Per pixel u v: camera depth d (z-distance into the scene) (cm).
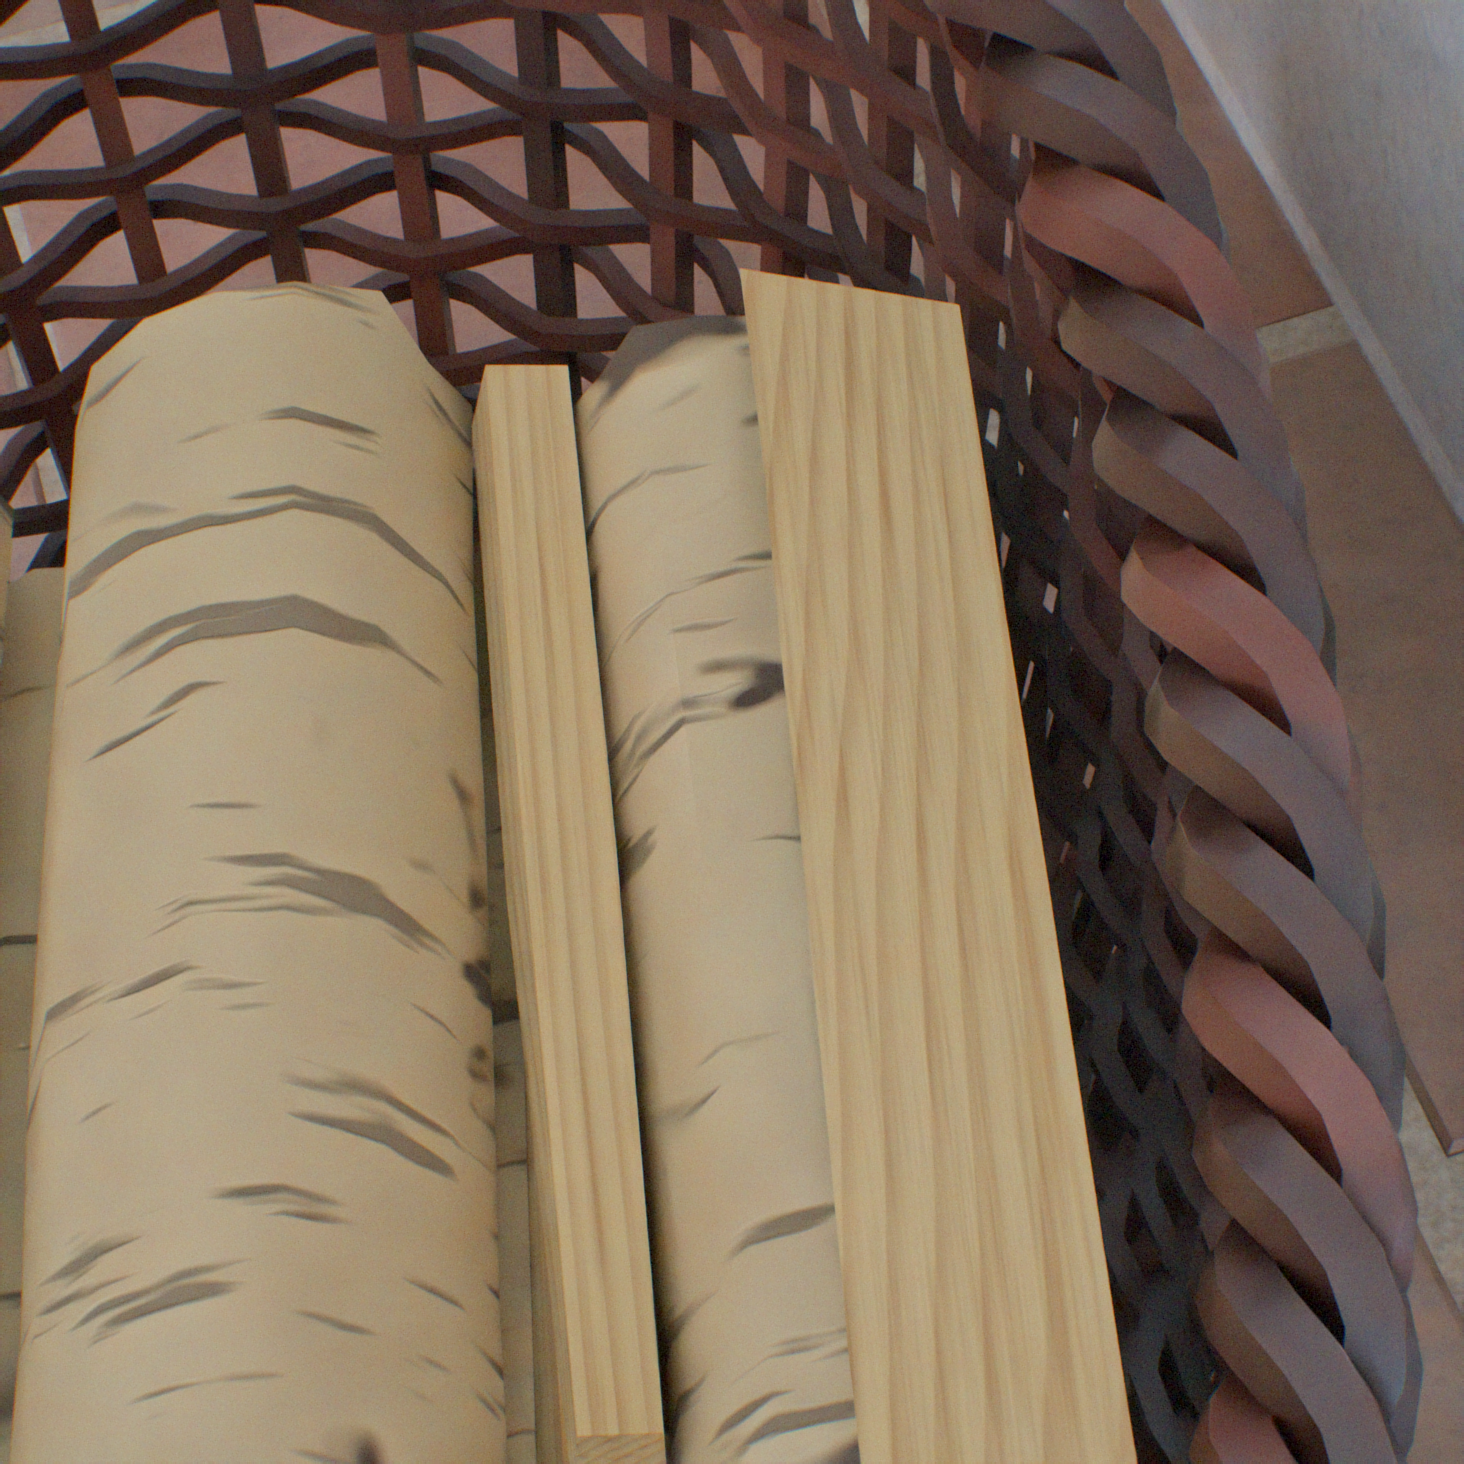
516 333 71.7
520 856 57.0
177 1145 51.6
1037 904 52.0
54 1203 52.5
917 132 62.0
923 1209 48.5
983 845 52.6
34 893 61.1
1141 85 55.1
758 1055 53.3
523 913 56.6
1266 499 51.6
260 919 53.7
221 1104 51.8
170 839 55.0
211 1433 48.7
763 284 59.6
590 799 57.5
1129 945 59.2
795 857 55.0
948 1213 48.5
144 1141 51.9
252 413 60.1
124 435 61.0
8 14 68.0
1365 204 73.7
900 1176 48.8
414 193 70.6
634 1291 52.3
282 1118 51.6
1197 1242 54.6
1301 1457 45.8
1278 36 76.0
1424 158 69.5
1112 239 53.5
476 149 82.7
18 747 63.0
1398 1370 46.3
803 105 65.6
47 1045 54.3
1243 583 51.0
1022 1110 49.7
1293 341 77.0
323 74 69.6
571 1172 53.3
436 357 72.4
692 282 70.0
